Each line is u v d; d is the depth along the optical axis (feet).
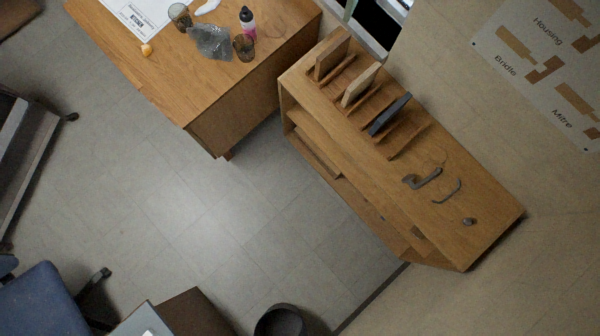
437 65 4.063
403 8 4.587
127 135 7.848
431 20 3.645
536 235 4.262
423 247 5.970
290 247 7.503
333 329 7.260
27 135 7.446
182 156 7.785
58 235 7.510
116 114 7.920
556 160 3.659
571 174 3.634
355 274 7.428
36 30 8.210
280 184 7.705
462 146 4.822
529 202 4.542
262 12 5.173
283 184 7.706
